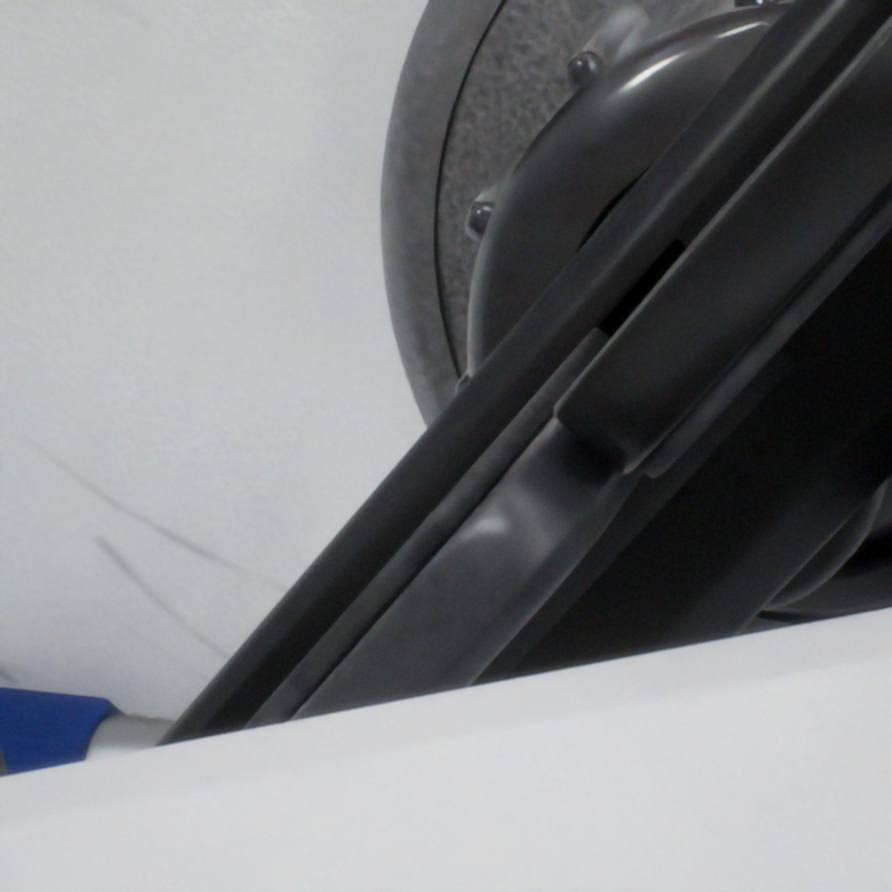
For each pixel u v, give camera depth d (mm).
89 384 357
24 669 364
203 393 351
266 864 59
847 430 108
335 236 343
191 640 355
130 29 351
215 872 60
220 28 347
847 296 107
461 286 196
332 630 88
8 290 360
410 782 62
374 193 341
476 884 57
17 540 363
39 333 359
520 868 57
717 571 112
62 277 357
